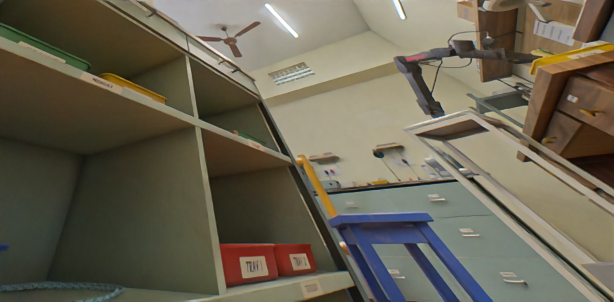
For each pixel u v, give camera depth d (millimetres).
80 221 376
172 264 255
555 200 1654
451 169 903
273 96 3294
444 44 2103
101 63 603
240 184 615
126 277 272
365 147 2505
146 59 592
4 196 365
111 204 365
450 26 1810
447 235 1621
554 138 961
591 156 1097
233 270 271
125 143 447
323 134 2837
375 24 3144
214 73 643
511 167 1866
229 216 574
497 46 1434
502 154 1940
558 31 1118
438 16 1831
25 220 362
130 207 340
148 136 421
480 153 2012
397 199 1881
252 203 566
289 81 3797
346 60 3388
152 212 314
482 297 539
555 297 1277
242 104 784
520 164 1852
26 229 356
